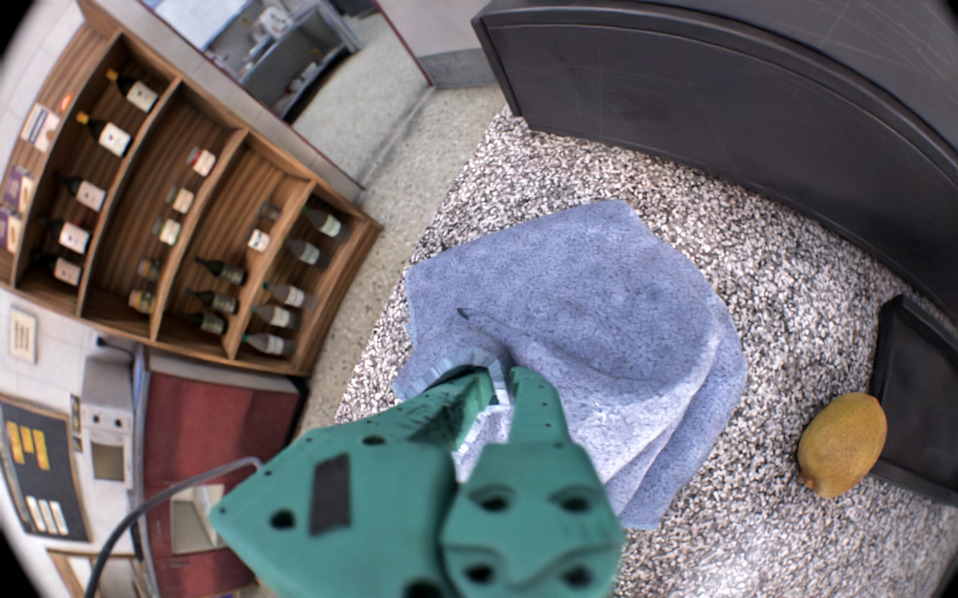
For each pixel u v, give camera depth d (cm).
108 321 50.9
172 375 71.7
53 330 34.1
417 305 18.7
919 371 5.3
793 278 12.3
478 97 163.6
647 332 10.4
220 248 107.5
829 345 10.3
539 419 7.0
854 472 5.4
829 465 6.6
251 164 106.5
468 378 9.6
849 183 7.9
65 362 40.0
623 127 16.0
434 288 18.3
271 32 190.7
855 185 7.6
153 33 37.8
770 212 13.7
